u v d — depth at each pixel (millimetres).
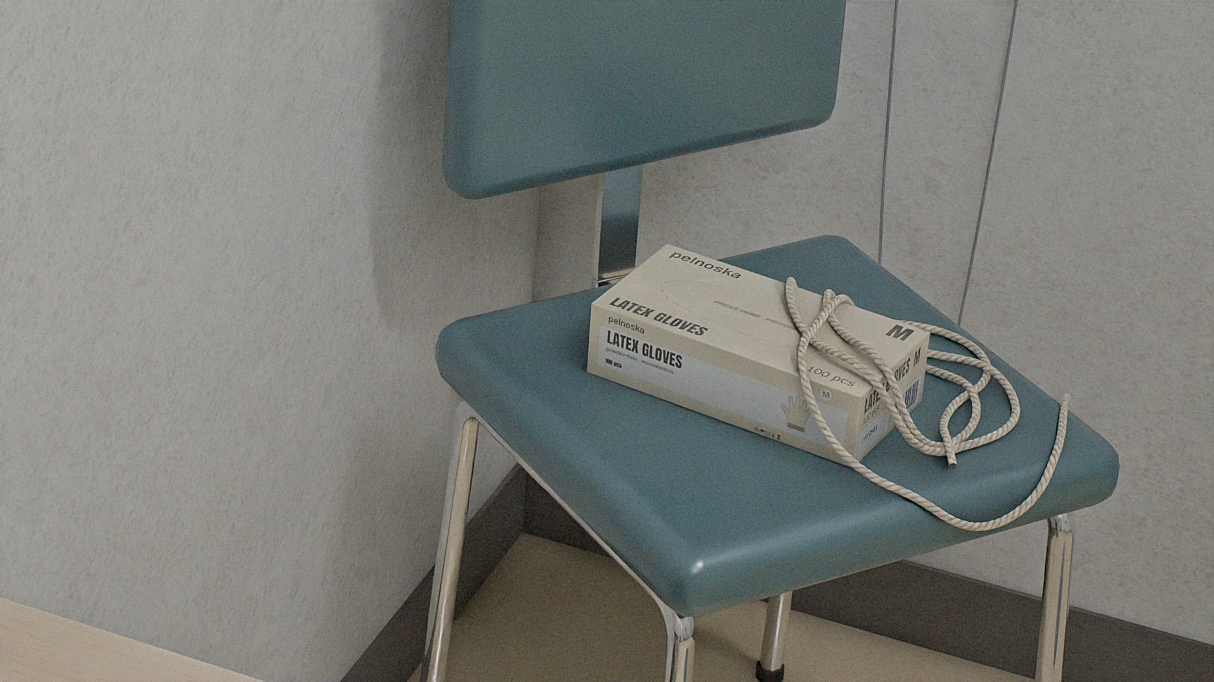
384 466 2885
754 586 2392
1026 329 2934
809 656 3098
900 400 2473
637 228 2796
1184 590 2966
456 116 2613
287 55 2489
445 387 2989
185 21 2309
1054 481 2496
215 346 2482
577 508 2494
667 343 2544
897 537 2439
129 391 2357
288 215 2559
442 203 2876
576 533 3251
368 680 2950
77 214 2217
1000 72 2846
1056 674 2624
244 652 2673
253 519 2629
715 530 2401
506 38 2582
